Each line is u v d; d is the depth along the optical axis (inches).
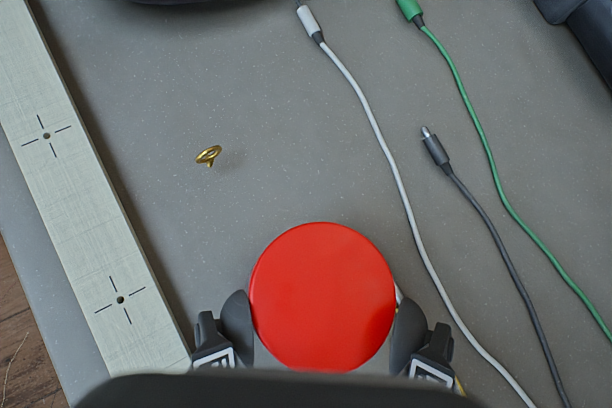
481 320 13.14
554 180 14.61
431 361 7.27
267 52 14.19
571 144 15.04
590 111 15.47
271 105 13.78
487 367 12.84
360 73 14.51
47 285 11.65
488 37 15.58
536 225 14.13
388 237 13.33
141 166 12.75
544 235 14.09
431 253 13.40
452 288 13.24
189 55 13.78
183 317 11.95
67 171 11.65
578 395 13.03
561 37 16.05
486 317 13.18
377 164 13.83
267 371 2.33
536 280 13.69
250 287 8.75
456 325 12.99
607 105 15.64
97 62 13.29
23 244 11.80
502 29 15.75
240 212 12.85
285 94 13.94
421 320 8.43
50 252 11.85
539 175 14.58
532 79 15.43
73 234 11.30
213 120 13.39
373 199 13.54
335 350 8.69
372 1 15.23
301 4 14.51
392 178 13.80
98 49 13.39
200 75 13.67
